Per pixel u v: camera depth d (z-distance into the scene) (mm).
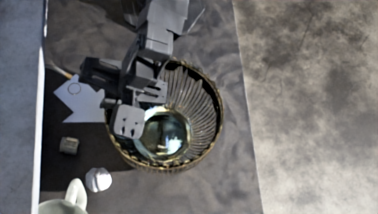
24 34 751
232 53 1221
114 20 1232
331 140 2144
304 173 2067
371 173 2094
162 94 854
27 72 724
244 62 2274
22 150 673
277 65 2283
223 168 1091
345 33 2396
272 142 2115
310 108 2202
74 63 1170
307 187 2042
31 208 641
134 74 762
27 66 729
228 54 1219
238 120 1144
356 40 2384
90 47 1193
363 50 2362
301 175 2062
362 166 2104
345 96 2245
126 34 1217
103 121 1112
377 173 2097
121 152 958
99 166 1068
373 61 2340
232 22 1261
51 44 1186
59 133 1092
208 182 1074
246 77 2241
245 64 2270
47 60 1167
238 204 1059
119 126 754
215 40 1233
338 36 2385
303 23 2399
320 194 2034
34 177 659
